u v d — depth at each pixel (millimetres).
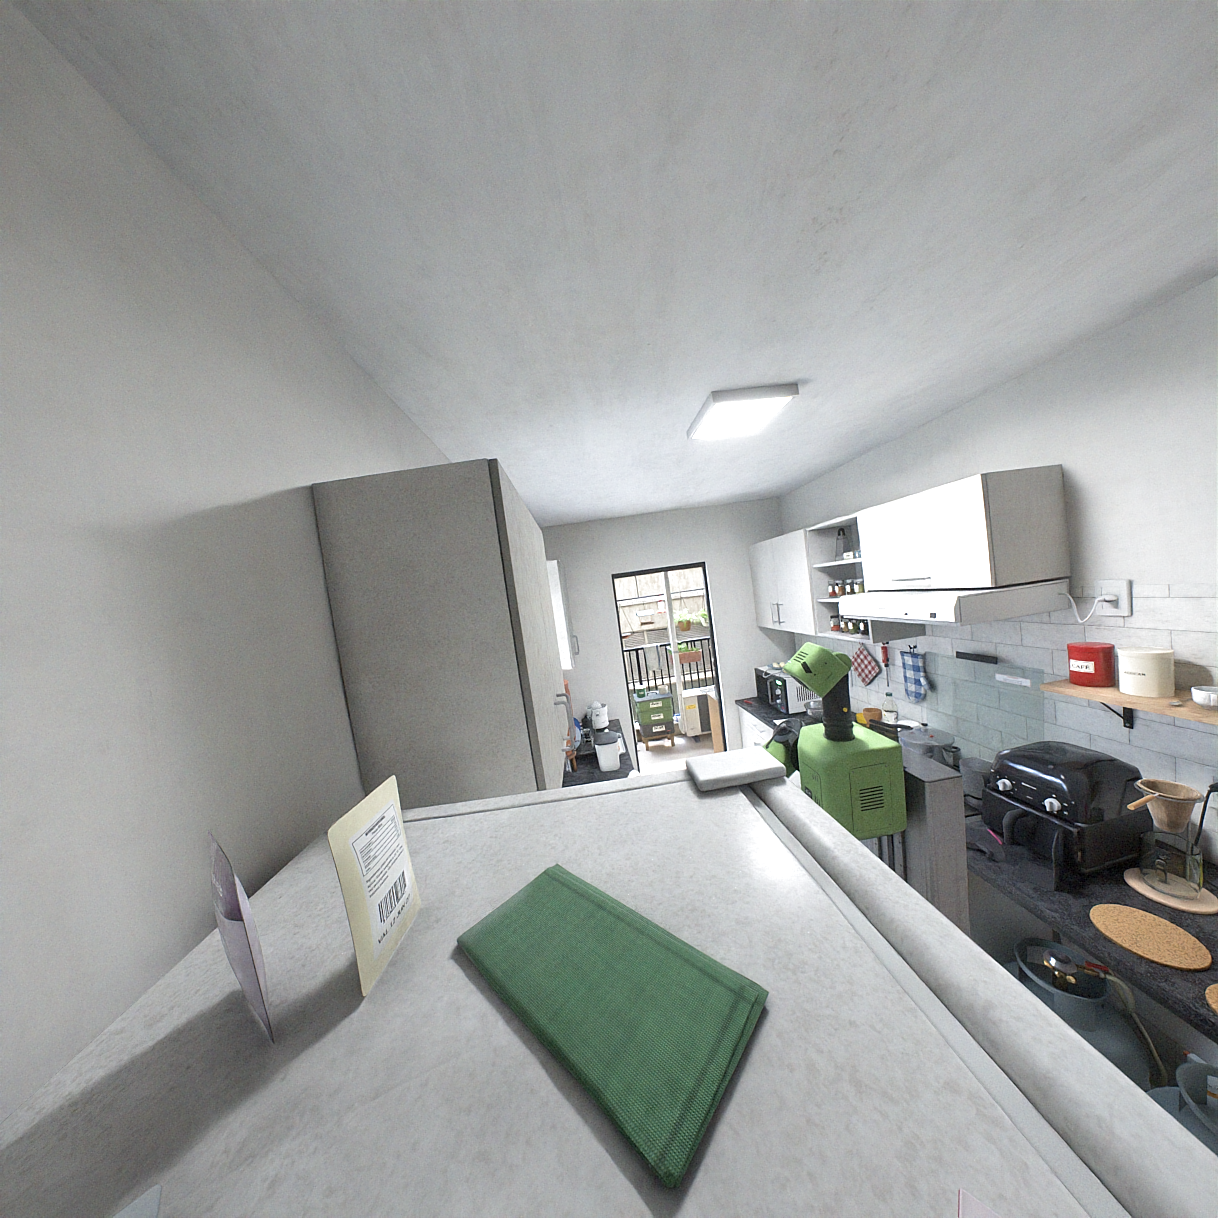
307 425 629
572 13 353
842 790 799
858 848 323
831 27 383
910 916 251
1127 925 866
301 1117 185
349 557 624
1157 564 1040
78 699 292
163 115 378
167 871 336
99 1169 170
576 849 380
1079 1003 1063
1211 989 712
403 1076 199
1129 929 856
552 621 1269
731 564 3082
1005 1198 130
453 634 637
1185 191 622
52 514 291
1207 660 963
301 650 552
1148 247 749
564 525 3009
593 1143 164
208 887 369
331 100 391
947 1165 141
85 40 318
